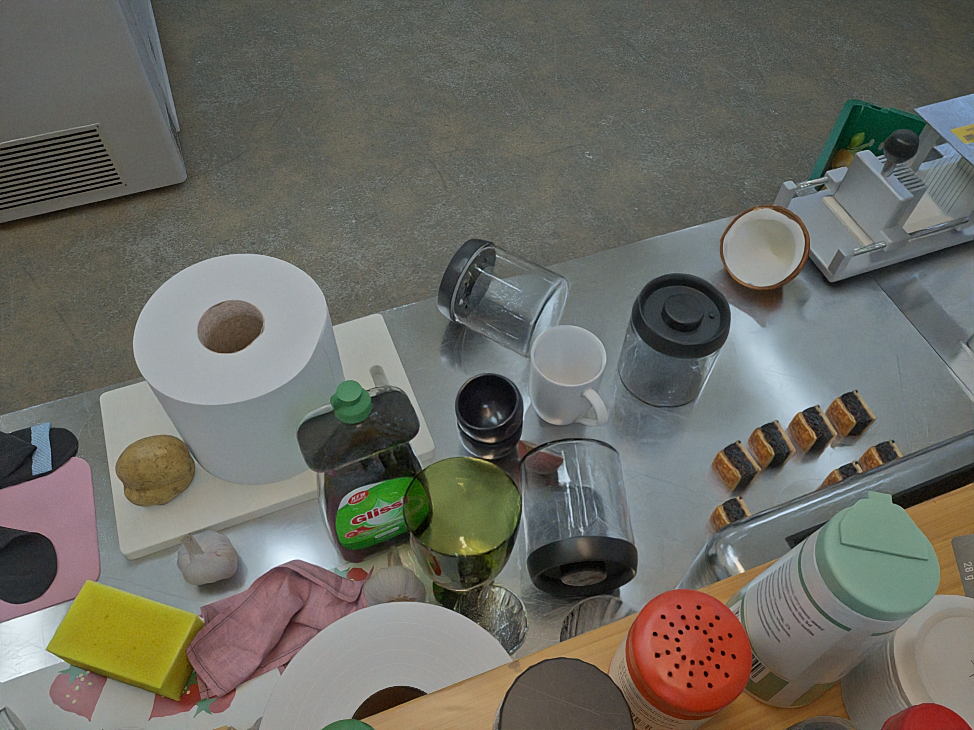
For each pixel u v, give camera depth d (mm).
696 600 437
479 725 489
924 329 1023
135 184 2338
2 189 2194
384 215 2379
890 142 974
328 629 588
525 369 974
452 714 493
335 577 805
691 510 870
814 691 468
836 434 890
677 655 419
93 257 2259
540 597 810
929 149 1108
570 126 2638
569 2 3071
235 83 2736
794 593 416
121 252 2272
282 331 768
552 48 2893
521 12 3025
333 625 589
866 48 2932
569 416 887
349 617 593
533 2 3066
